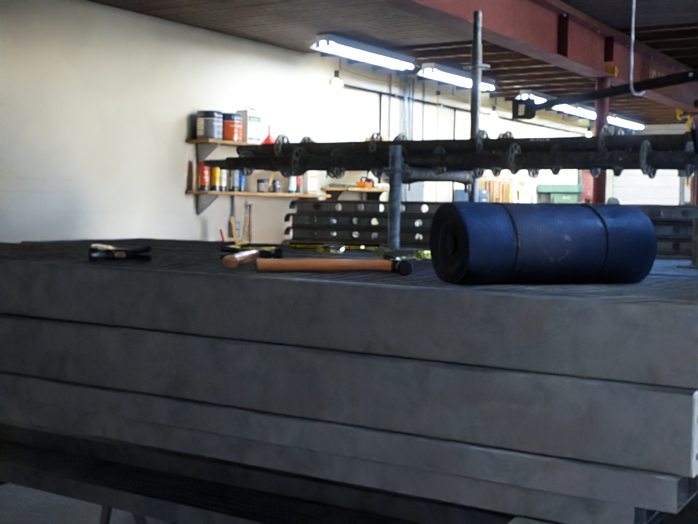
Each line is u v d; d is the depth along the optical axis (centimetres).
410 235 485.7
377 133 429.7
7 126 538.5
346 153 449.7
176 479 232.7
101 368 183.6
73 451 253.9
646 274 168.9
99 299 187.3
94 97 590.4
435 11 436.6
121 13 605.6
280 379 162.2
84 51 582.1
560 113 1235.4
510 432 141.4
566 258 161.9
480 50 451.9
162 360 175.6
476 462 143.0
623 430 132.8
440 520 200.8
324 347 160.6
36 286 196.4
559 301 139.2
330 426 156.1
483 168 419.6
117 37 603.8
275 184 724.7
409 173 400.7
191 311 175.3
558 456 138.0
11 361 196.7
